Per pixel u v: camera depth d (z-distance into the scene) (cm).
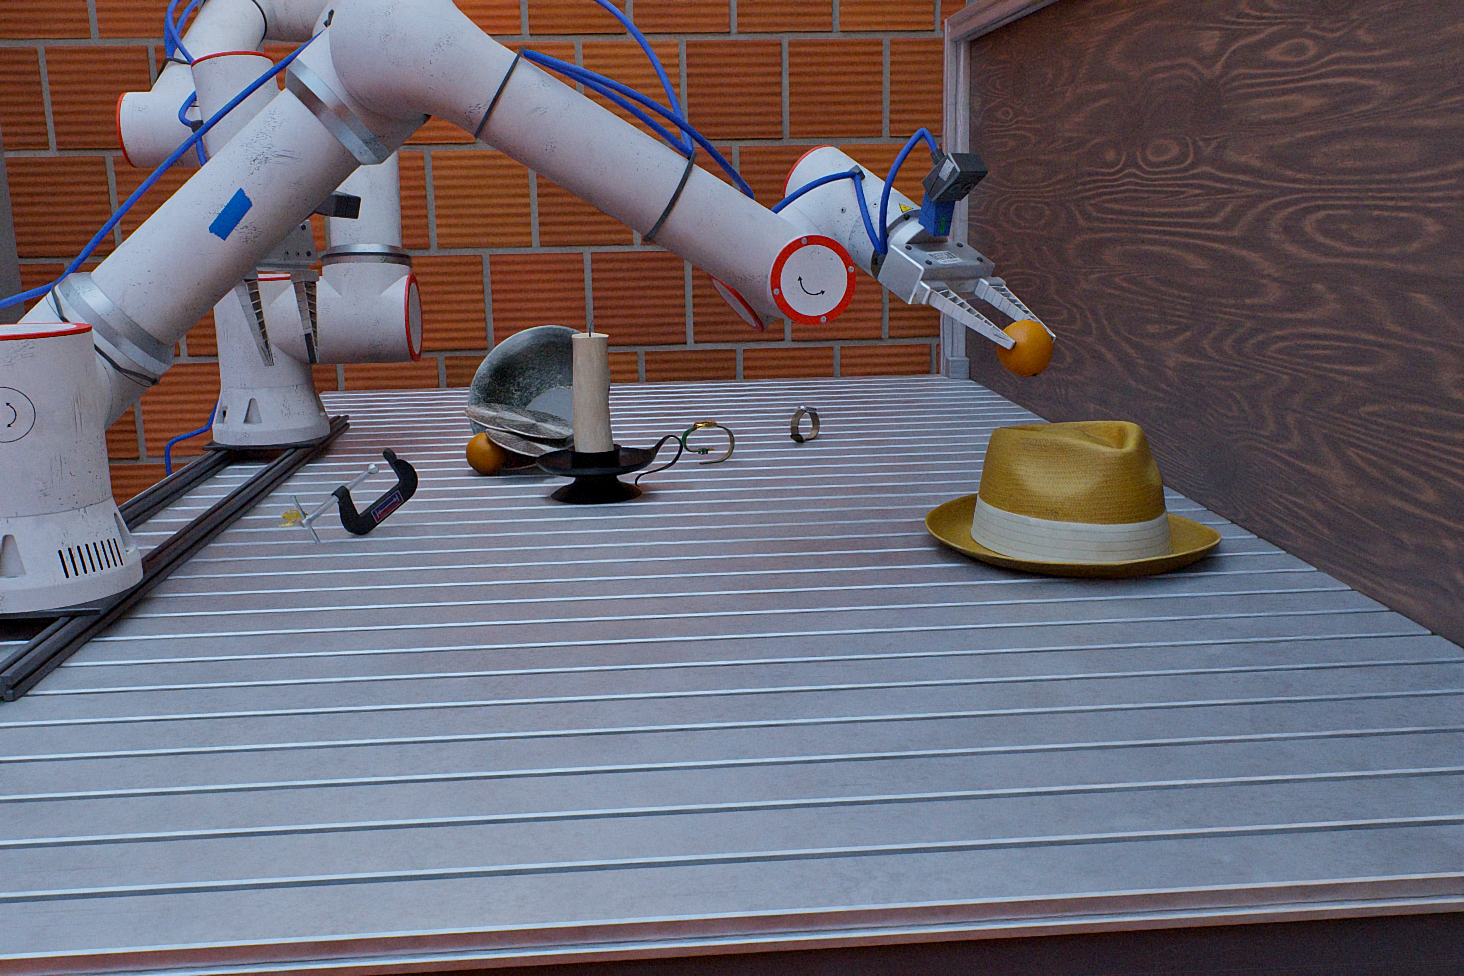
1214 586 116.0
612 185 115.4
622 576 122.4
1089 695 91.7
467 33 110.5
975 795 77.4
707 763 82.2
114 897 67.4
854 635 105.0
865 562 125.5
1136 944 67.5
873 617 109.3
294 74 119.9
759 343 285.4
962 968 67.0
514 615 111.6
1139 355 162.2
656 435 193.6
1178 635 103.6
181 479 159.0
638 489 156.8
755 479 162.7
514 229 276.5
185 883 68.7
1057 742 84.1
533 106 112.0
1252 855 69.5
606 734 87.5
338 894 67.3
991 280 127.4
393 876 69.4
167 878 69.2
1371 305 110.6
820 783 78.9
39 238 269.7
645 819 74.7
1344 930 68.2
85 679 98.4
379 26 109.6
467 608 113.7
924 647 101.9
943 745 83.9
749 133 275.7
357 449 187.0
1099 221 174.6
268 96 137.6
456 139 271.7
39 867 70.6
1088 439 126.9
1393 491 108.3
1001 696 91.8
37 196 268.0
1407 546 106.6
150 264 119.1
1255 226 130.8
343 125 119.9
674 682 95.6
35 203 268.3
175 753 85.6
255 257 123.3
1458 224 98.6
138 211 270.2
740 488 158.0
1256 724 86.3
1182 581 117.7
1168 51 150.4
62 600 107.0
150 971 63.1
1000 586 117.2
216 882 68.8
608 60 270.7
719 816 74.9
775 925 65.1
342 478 167.7
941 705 90.4
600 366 151.7
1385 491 109.4
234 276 123.0
